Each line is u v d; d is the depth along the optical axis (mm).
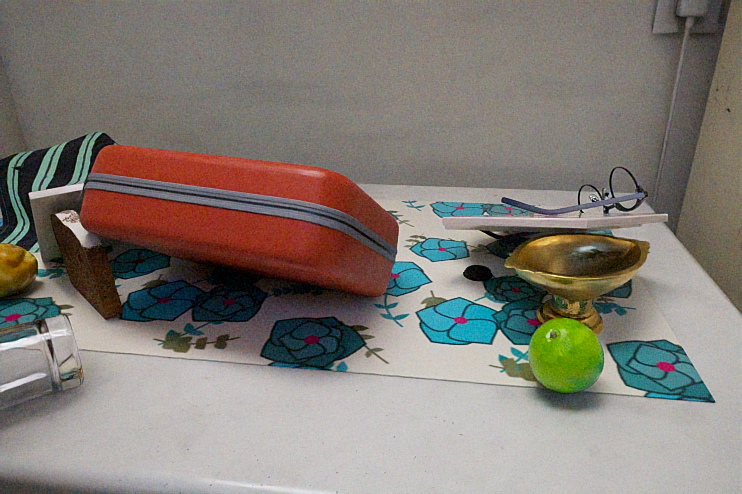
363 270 472
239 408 421
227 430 400
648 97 859
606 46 838
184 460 376
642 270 612
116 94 986
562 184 934
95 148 791
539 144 913
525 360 467
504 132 913
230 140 990
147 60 953
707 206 783
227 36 916
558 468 365
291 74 926
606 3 815
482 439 389
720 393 428
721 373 450
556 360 399
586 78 861
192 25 917
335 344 492
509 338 496
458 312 536
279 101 948
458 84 893
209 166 445
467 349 482
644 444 382
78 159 785
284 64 921
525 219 488
